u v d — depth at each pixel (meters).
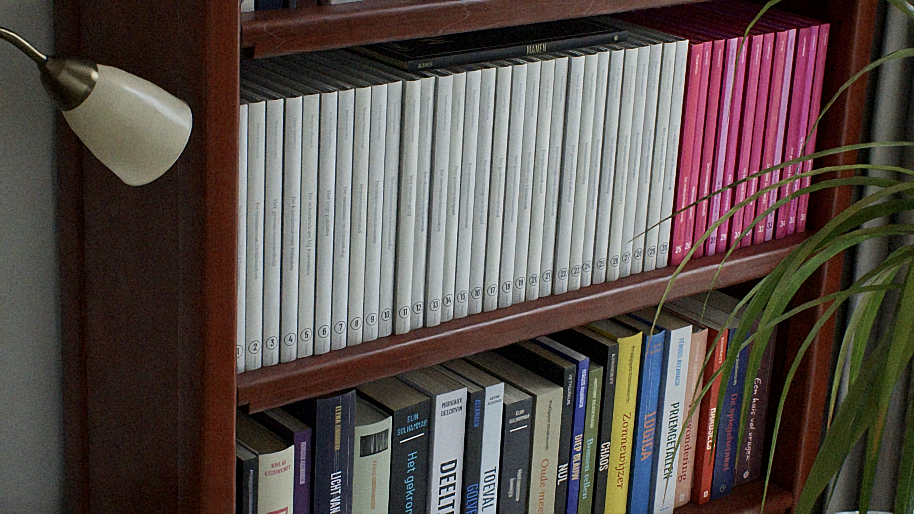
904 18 1.965
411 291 1.630
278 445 1.627
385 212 1.582
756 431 2.066
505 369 1.863
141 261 1.537
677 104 1.777
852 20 1.883
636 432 1.925
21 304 1.661
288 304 1.540
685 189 1.818
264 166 1.488
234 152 1.431
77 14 1.548
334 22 1.457
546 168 1.690
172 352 1.521
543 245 1.720
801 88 1.889
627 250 1.793
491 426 1.781
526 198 1.684
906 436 1.478
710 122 1.818
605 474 1.910
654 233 1.811
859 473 2.162
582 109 1.694
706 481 2.020
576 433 1.859
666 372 1.921
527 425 1.812
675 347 1.915
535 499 1.848
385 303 1.613
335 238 1.553
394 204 1.586
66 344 1.674
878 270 1.442
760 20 1.895
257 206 1.490
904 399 2.056
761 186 1.896
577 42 1.697
